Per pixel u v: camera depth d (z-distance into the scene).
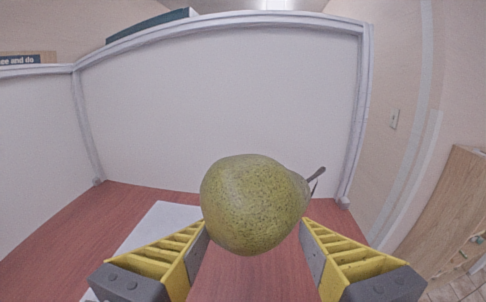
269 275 0.320
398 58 0.580
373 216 0.821
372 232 0.793
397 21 0.500
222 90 0.484
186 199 0.612
